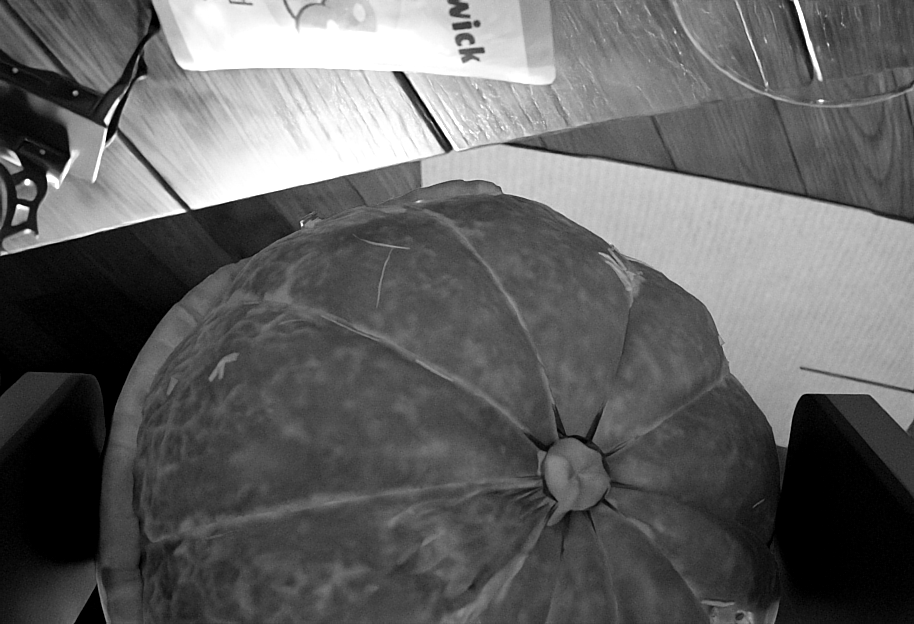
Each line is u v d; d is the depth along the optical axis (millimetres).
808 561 100
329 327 90
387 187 1614
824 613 95
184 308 109
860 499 88
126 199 548
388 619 80
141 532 94
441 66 388
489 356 89
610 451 92
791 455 108
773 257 1526
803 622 100
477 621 83
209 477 86
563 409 91
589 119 428
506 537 86
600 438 92
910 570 76
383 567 81
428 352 89
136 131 500
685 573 91
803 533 102
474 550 84
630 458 92
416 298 91
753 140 1360
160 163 517
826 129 1311
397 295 91
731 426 98
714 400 100
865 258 1477
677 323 101
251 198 1713
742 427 99
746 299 1618
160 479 90
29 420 91
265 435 85
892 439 92
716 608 93
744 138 1361
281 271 97
